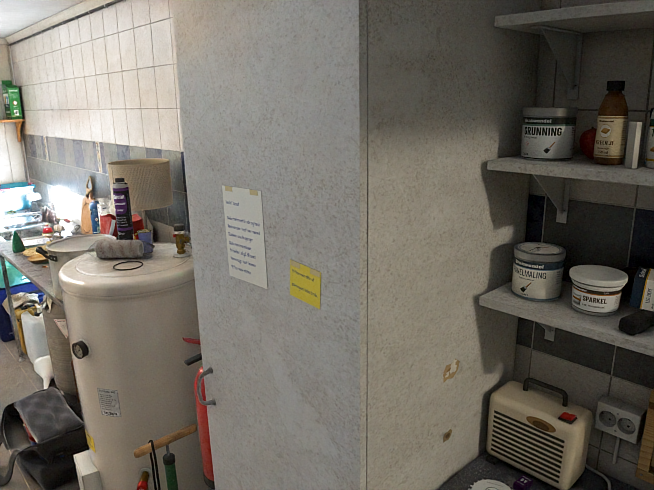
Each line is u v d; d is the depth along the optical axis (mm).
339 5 827
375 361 983
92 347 1961
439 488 1236
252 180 1093
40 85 3989
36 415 2612
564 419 1164
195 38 1151
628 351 1173
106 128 3157
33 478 2573
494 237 1200
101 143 3262
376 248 925
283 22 930
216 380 1394
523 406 1229
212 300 1322
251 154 1078
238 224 1163
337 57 852
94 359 1973
